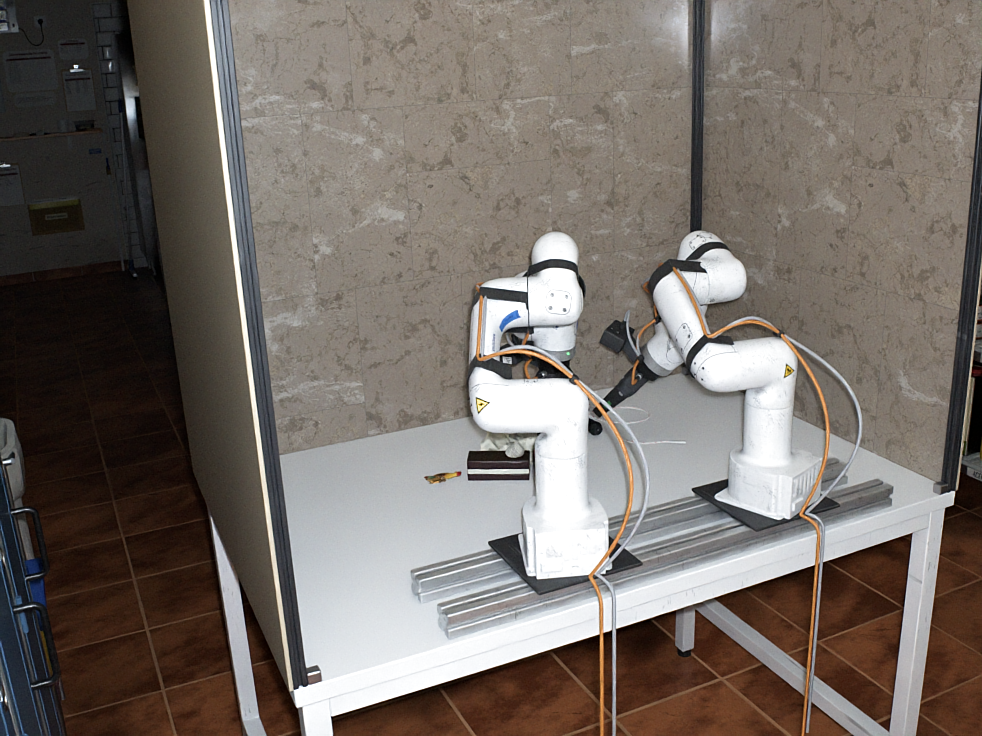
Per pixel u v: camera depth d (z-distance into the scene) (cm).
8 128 729.4
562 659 270.3
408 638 142.1
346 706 136.7
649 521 165.4
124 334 606.6
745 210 220.0
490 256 216.8
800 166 201.6
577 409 144.2
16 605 117.7
